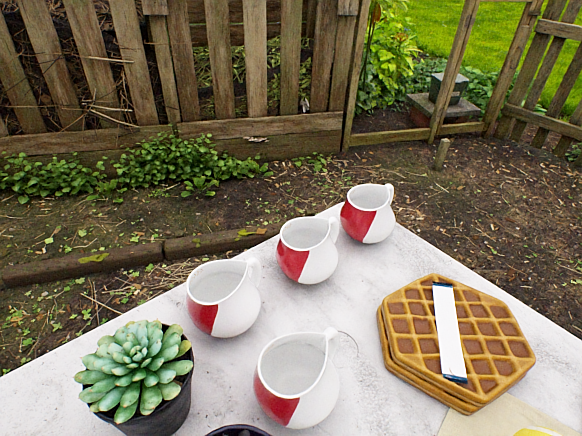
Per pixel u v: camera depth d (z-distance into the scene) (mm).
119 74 1835
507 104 2495
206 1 1711
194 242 1619
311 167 2262
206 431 411
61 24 1713
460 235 1822
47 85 1766
